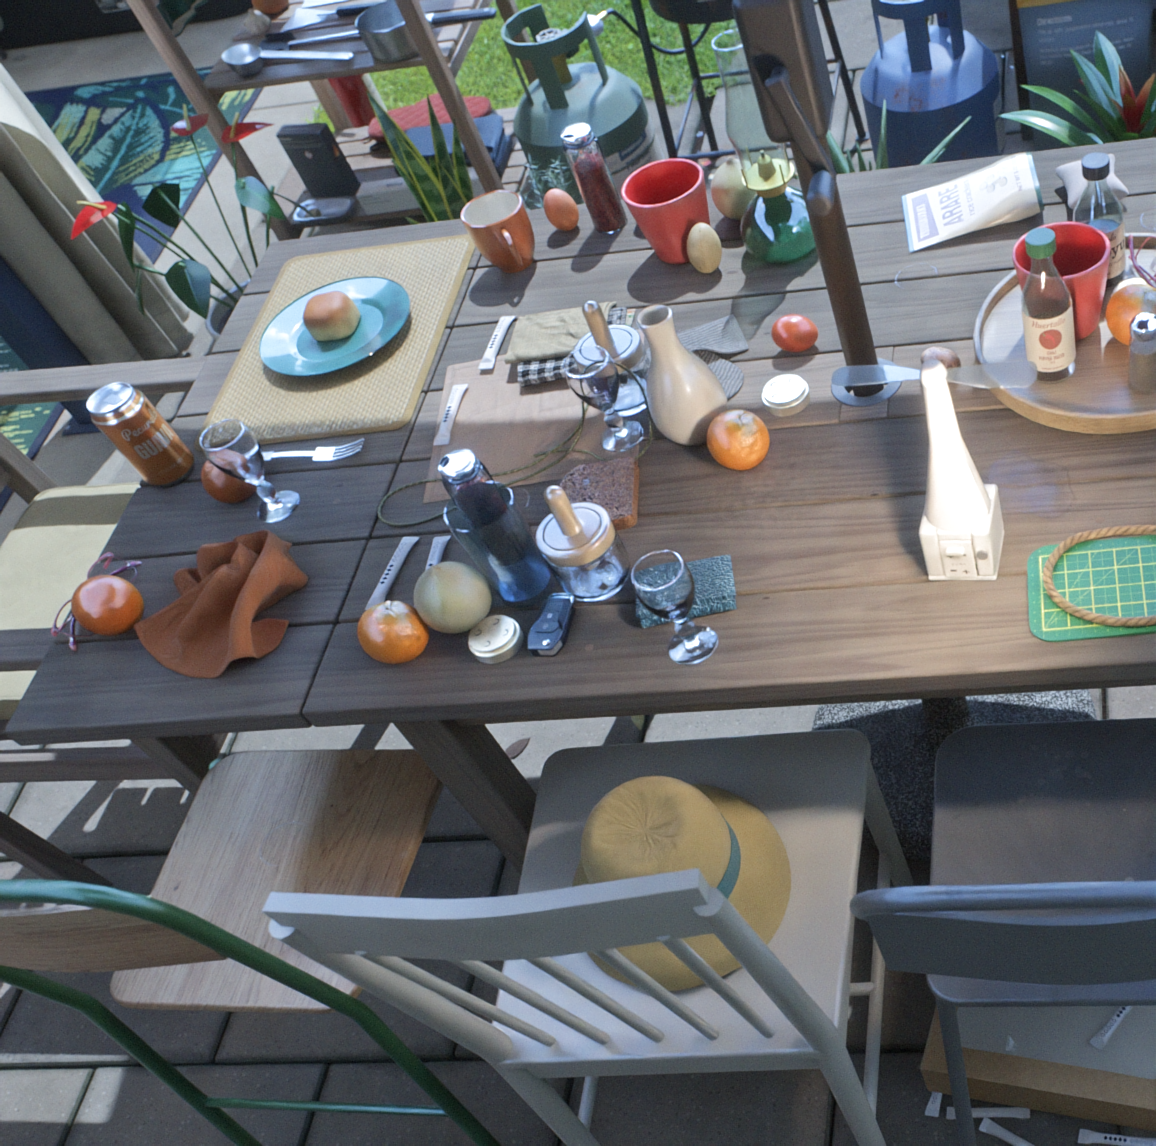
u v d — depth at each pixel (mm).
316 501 1577
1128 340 1451
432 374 1690
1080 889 1073
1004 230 1682
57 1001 1518
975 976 1225
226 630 1470
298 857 1640
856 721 2137
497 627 1384
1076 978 1199
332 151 3079
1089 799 1519
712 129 3234
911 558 1379
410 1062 1579
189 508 1607
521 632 1393
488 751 1558
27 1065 2076
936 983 1415
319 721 1394
